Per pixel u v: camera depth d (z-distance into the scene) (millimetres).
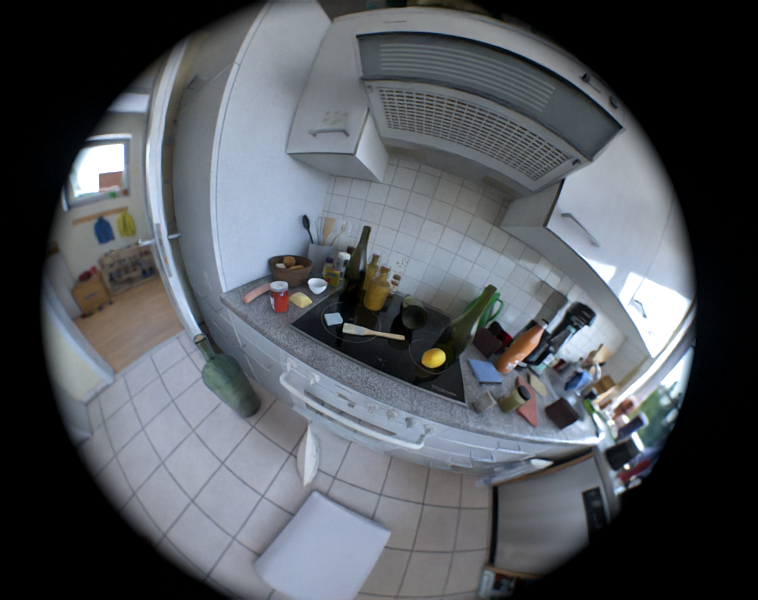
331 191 697
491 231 544
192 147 192
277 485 457
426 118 242
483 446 361
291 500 414
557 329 494
